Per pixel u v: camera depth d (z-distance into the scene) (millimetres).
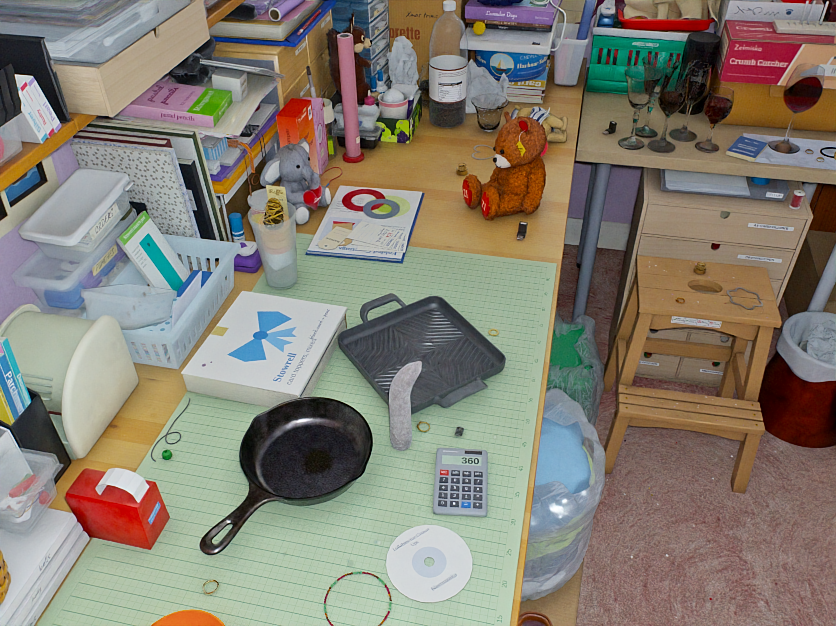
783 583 1814
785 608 1765
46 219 1276
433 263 1572
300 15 1759
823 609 1762
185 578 1013
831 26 1959
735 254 2022
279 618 967
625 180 2732
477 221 1702
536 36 2074
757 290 1897
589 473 1375
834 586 1807
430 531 1063
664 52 2174
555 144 1991
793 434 2131
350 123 1865
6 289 1298
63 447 1146
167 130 1406
